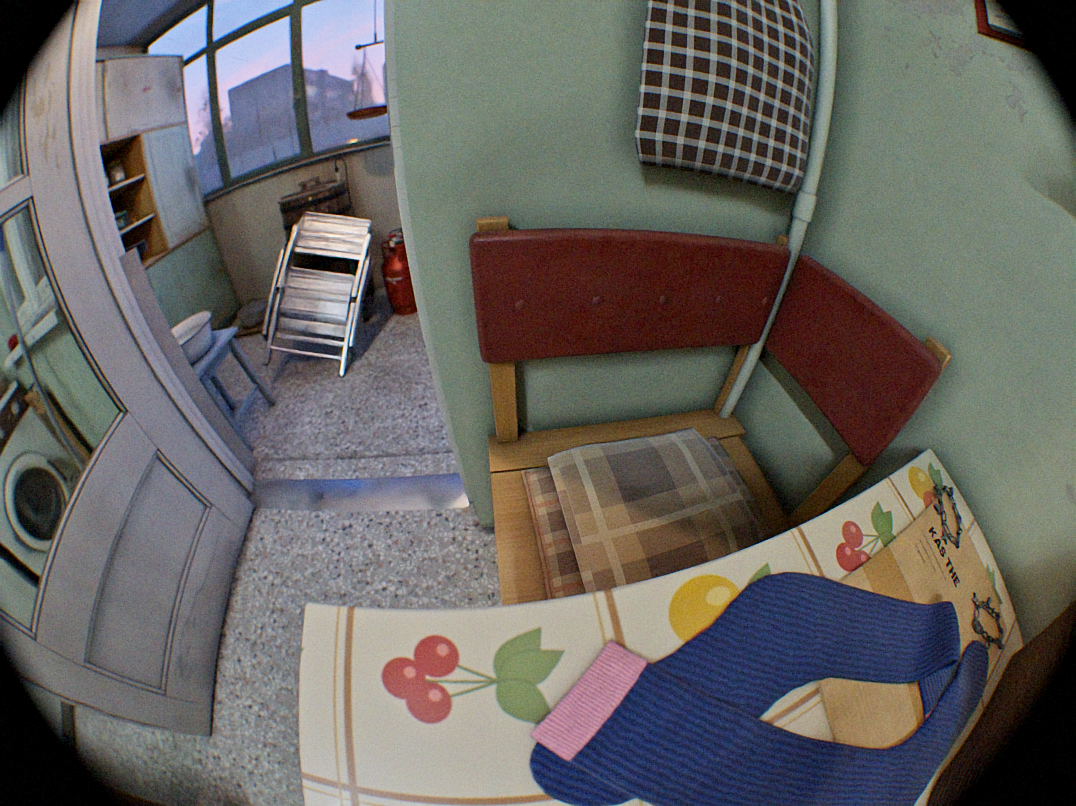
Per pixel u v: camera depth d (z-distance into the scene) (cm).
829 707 8.6
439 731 11.0
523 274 39.7
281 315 139.2
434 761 9.5
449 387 57.7
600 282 41.7
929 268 21.6
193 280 145.5
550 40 25.7
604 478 51.8
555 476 54.6
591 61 27.9
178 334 88.9
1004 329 11.5
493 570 85.2
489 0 21.4
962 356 18.4
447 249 42.0
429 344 61.8
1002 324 11.7
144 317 52.1
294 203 134.1
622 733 10.5
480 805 7.6
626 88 30.4
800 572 16.7
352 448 116.0
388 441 119.4
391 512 97.4
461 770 9.2
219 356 96.4
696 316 47.2
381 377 147.4
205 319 94.9
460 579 82.7
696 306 46.0
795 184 35.4
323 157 151.7
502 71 27.9
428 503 100.3
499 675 13.8
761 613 14.9
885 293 29.8
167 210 108.2
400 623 15.7
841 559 16.6
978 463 15.3
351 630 14.8
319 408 131.3
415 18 21.5
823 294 37.3
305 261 155.2
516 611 16.8
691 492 49.3
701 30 21.9
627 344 49.0
